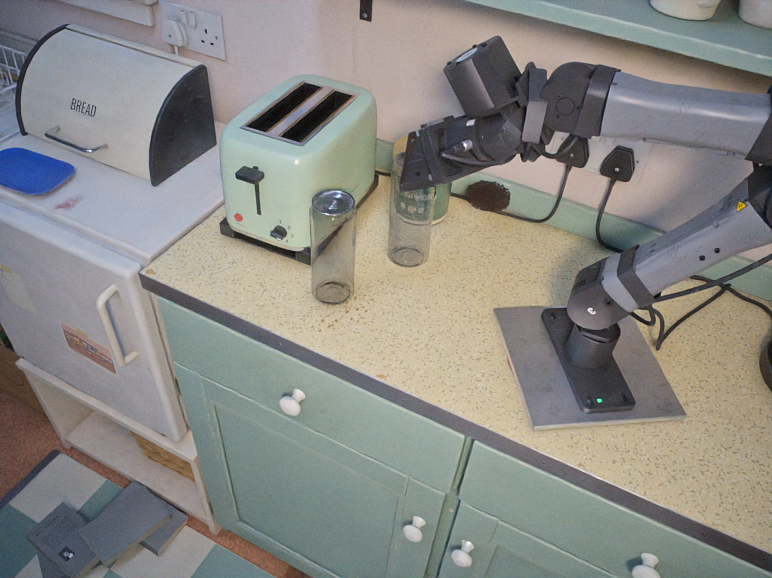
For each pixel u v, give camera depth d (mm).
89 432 1719
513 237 1101
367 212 1125
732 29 719
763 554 713
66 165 1162
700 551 759
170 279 966
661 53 892
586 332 823
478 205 1043
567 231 1124
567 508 830
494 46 663
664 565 809
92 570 1499
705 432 825
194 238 1041
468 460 870
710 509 744
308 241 982
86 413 1748
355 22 1084
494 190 1065
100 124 1149
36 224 1059
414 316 944
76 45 1200
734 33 709
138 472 1643
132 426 1377
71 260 1042
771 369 883
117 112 1133
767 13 712
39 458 1705
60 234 1045
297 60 1188
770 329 976
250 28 1192
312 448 1057
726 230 662
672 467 783
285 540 1402
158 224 1078
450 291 989
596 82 626
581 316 811
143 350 1122
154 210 1105
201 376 1085
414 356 887
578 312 809
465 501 936
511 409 832
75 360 1301
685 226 715
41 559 1480
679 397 865
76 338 1227
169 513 1551
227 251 1023
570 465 775
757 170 659
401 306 958
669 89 623
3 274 1205
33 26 1471
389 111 1163
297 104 1056
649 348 915
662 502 746
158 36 1311
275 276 987
